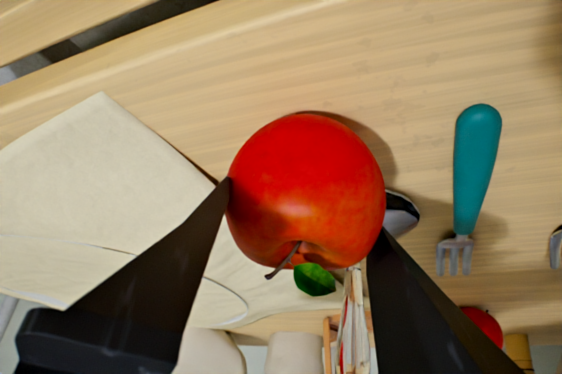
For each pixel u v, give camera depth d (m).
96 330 0.069
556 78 0.131
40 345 0.069
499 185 0.192
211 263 0.275
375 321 0.145
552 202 0.202
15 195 0.218
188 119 0.169
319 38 0.128
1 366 1.040
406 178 0.194
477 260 0.278
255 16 0.126
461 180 0.172
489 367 0.102
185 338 0.563
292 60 0.137
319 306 0.412
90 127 0.179
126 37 0.155
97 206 0.227
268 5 0.126
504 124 0.154
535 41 0.120
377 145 0.174
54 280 0.360
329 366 0.419
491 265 0.284
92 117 0.172
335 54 0.133
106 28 1.027
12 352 1.050
